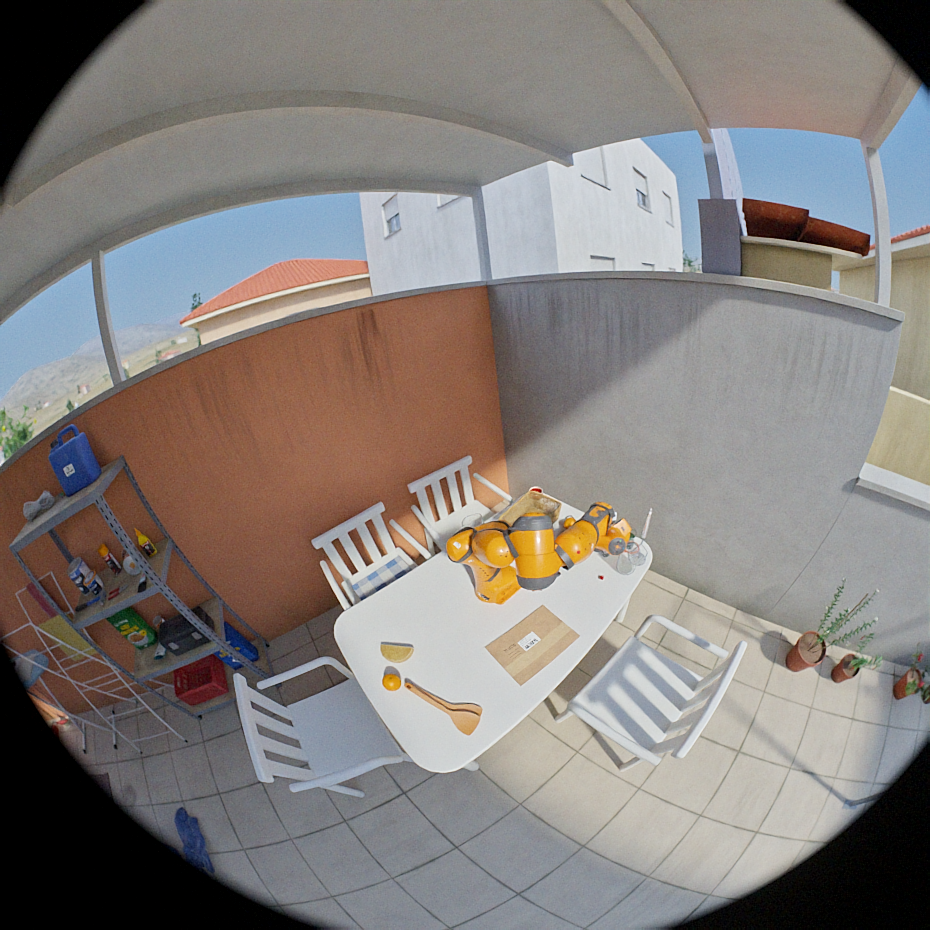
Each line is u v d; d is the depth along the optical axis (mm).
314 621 1605
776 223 899
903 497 443
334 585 1259
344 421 1583
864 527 636
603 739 857
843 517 740
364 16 225
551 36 378
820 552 849
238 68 211
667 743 492
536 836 402
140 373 724
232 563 1193
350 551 1521
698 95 518
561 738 909
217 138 440
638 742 609
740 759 457
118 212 369
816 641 671
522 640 930
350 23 234
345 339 1474
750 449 1108
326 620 1627
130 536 714
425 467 2062
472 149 1201
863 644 500
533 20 313
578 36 365
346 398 1561
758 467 1092
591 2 218
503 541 772
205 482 1061
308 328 1317
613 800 521
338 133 771
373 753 633
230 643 1015
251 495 1260
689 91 473
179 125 236
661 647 1271
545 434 2156
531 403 2148
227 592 1165
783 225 875
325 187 1185
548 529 745
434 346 1879
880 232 334
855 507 683
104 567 543
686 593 1560
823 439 800
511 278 1822
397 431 1843
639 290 1285
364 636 955
